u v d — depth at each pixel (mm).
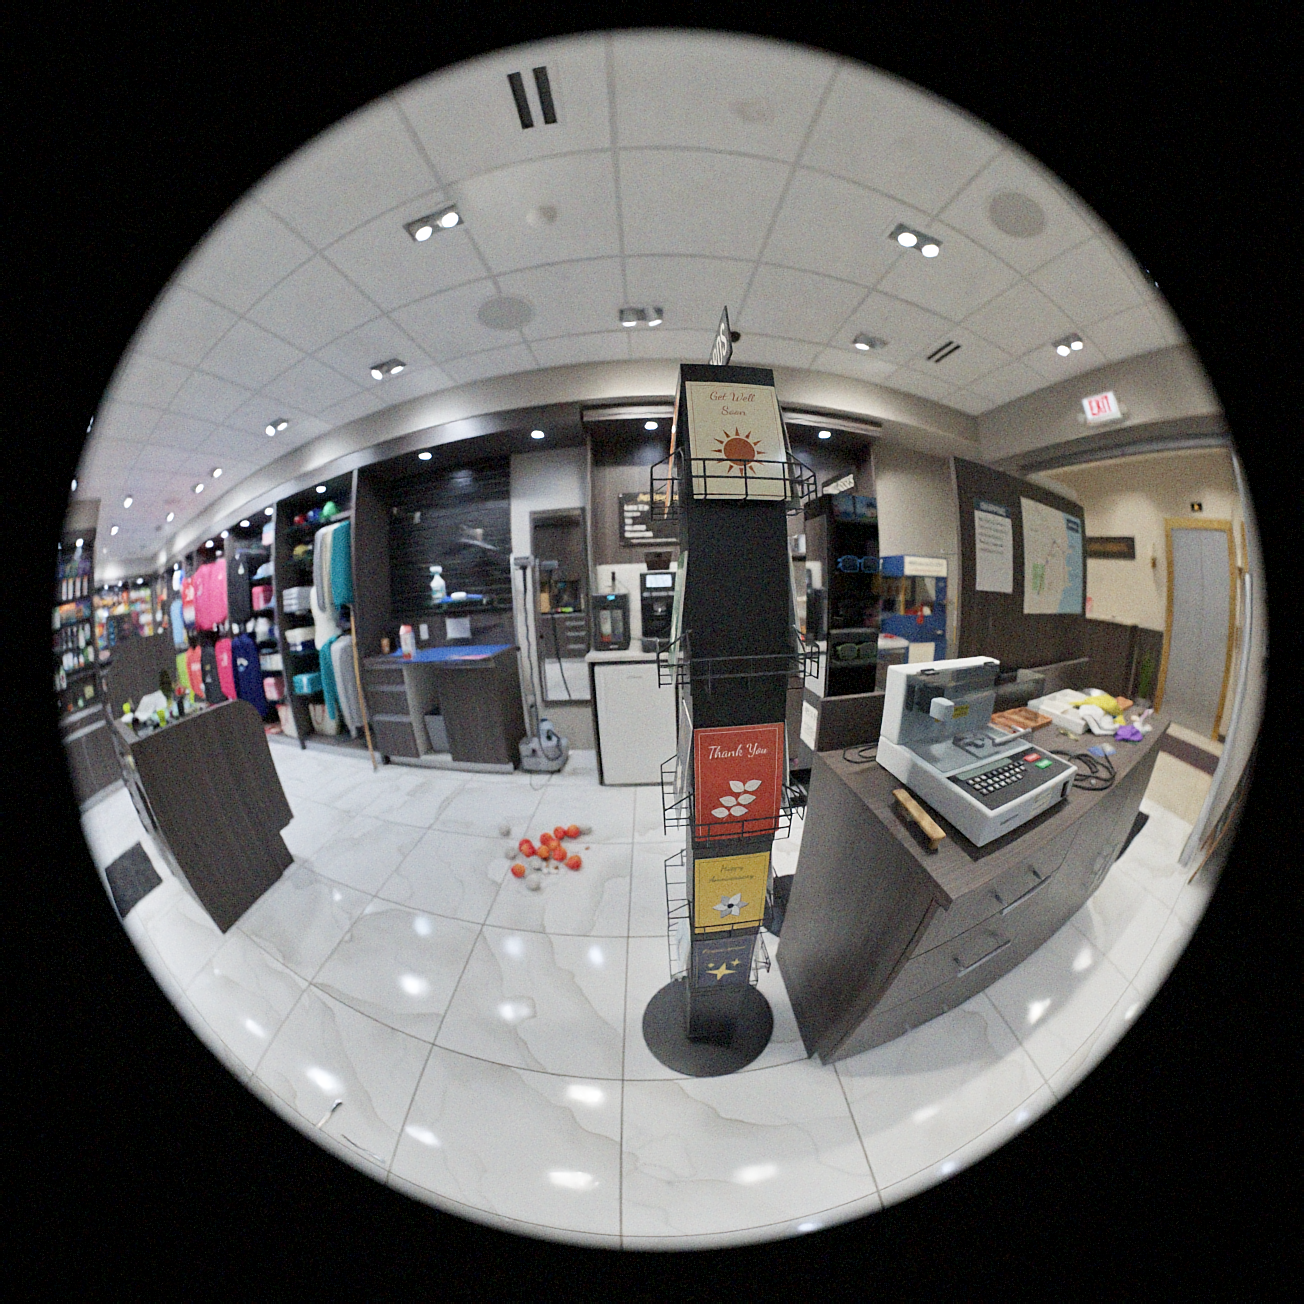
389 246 600
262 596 2161
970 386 1646
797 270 1066
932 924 346
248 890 677
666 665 475
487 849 1616
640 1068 572
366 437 1952
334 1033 352
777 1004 774
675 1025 724
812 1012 614
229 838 690
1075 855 378
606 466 2544
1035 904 389
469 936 1039
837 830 696
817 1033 548
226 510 1893
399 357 1410
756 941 599
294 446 1854
